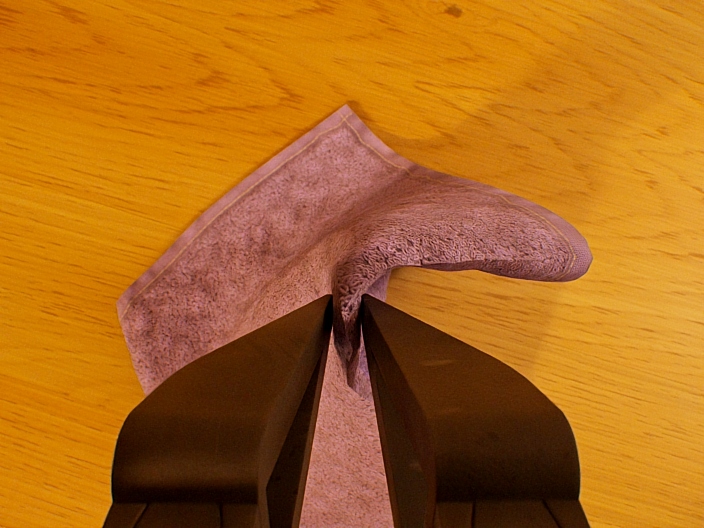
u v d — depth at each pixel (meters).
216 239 0.271
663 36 0.301
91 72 0.289
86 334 0.266
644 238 0.281
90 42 0.292
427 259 0.135
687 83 0.296
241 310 0.252
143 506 0.069
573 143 0.289
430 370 0.090
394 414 0.116
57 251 0.272
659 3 0.304
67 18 0.294
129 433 0.070
